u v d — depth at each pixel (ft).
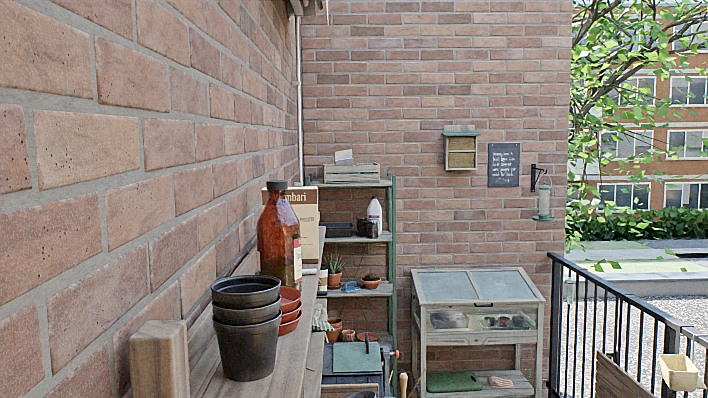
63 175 1.458
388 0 10.988
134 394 1.753
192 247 2.712
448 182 11.449
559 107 11.349
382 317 11.742
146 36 2.101
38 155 1.344
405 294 11.701
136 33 2.020
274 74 6.315
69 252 1.487
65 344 1.452
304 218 4.175
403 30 11.062
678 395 12.204
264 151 5.429
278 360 2.400
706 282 19.668
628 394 7.948
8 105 1.222
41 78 1.355
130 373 1.748
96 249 1.654
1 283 1.185
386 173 11.393
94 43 1.668
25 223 1.281
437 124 11.300
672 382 6.708
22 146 1.265
